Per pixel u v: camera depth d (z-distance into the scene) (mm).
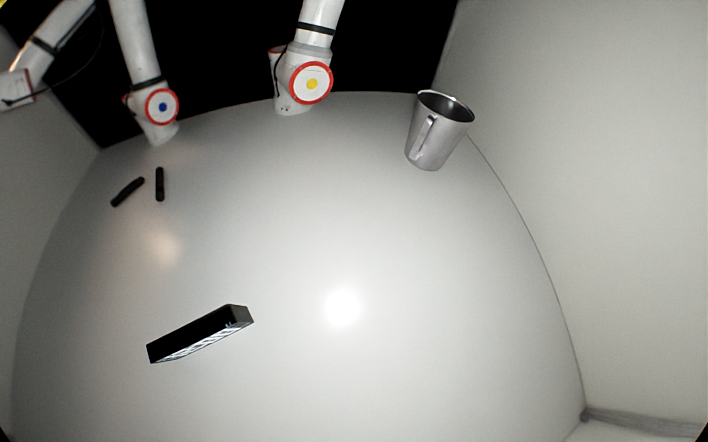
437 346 261
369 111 612
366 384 225
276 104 555
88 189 356
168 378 174
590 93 179
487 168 514
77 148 347
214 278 294
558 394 170
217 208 375
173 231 331
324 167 456
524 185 403
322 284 314
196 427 139
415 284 323
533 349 238
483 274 335
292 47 332
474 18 381
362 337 269
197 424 143
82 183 367
